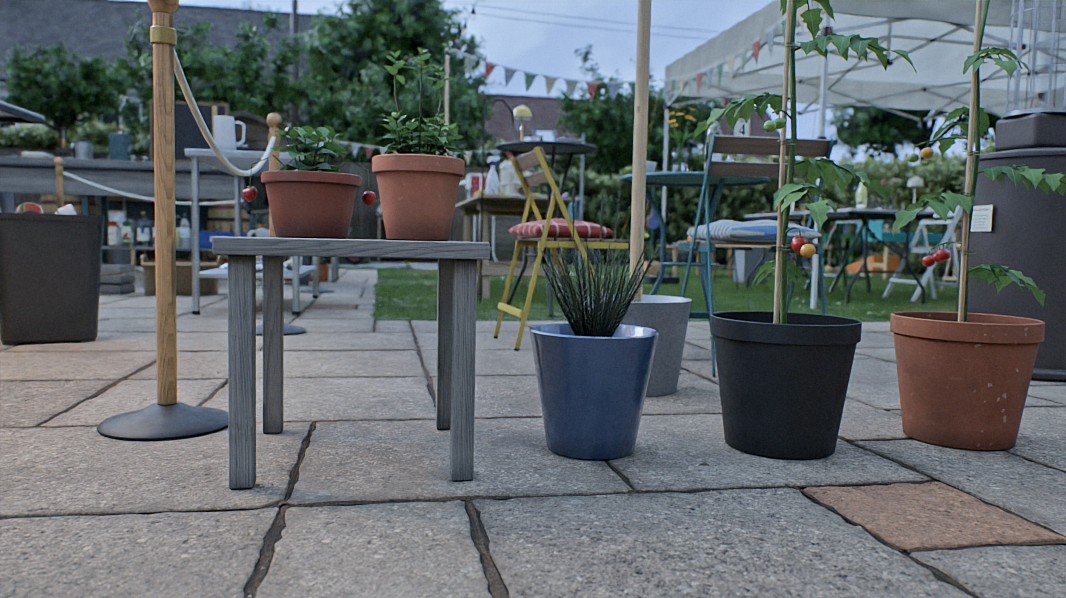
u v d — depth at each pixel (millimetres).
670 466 1542
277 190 1557
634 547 1127
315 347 3092
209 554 1070
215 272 4320
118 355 2780
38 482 1360
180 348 2988
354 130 16803
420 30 21964
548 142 4418
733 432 1672
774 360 1574
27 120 3322
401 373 2539
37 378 2314
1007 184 2706
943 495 1399
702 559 1089
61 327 3035
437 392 1788
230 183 7241
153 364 2632
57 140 19019
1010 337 1652
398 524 1198
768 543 1154
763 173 2702
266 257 1697
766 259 8863
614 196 15603
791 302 5647
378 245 1337
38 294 2984
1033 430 1926
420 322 4102
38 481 1365
